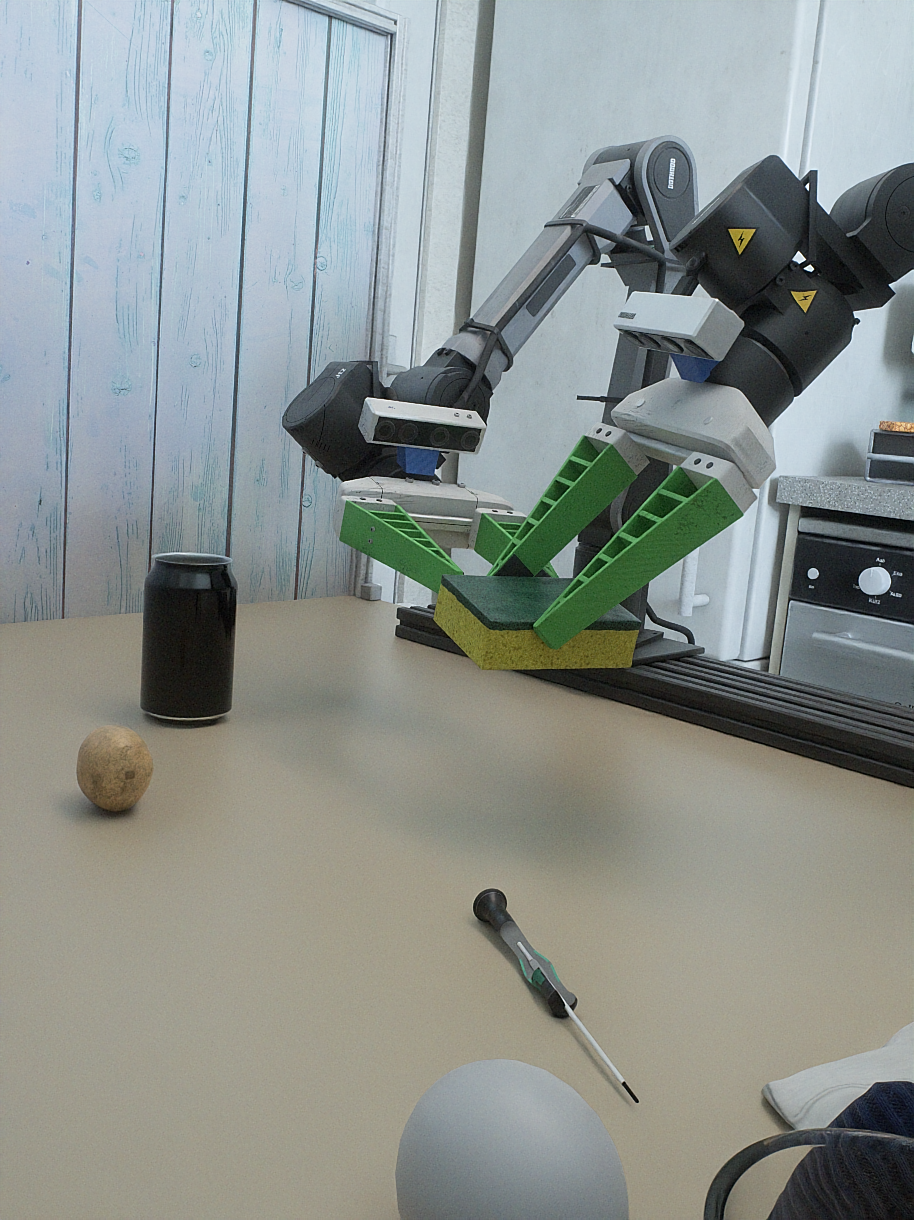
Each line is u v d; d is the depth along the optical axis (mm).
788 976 553
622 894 630
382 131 1350
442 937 564
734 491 643
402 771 802
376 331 1380
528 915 595
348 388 904
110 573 1214
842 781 860
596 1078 457
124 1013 475
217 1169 387
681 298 673
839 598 1759
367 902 595
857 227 698
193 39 1174
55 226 1110
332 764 804
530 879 640
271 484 1336
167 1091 426
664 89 1815
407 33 1333
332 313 1354
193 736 841
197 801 715
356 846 666
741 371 688
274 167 1266
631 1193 391
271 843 660
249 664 1062
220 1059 449
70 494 1168
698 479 663
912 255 684
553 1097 333
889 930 612
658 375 1063
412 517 855
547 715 974
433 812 729
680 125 1799
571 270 992
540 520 737
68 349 1140
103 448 1184
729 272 690
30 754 774
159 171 1174
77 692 928
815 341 693
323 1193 379
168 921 557
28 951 518
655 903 622
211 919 563
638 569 657
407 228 2083
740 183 682
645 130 1844
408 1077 447
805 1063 479
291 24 1249
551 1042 479
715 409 675
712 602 1815
